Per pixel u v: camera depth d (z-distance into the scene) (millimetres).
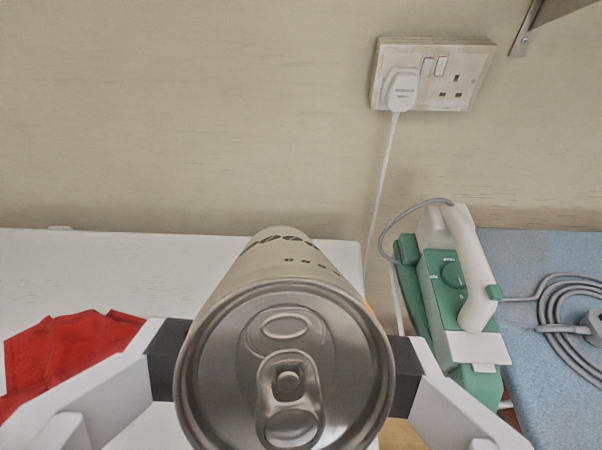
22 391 375
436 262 421
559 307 430
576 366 376
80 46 425
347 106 471
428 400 79
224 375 75
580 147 503
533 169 541
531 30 375
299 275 73
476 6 367
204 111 490
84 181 622
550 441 330
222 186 612
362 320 80
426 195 601
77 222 726
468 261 347
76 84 467
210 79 451
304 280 71
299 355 76
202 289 495
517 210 619
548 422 341
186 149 549
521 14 370
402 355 86
